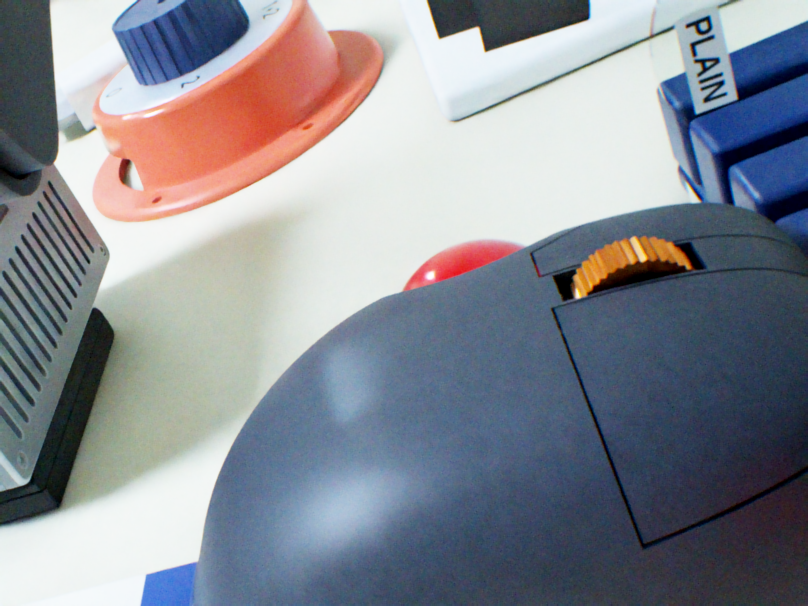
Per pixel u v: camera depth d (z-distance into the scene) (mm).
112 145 405
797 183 181
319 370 183
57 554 260
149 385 300
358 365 174
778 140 198
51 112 63
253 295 309
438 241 280
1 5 59
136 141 390
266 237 334
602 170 267
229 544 181
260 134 377
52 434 281
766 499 138
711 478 138
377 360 172
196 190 380
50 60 64
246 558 173
